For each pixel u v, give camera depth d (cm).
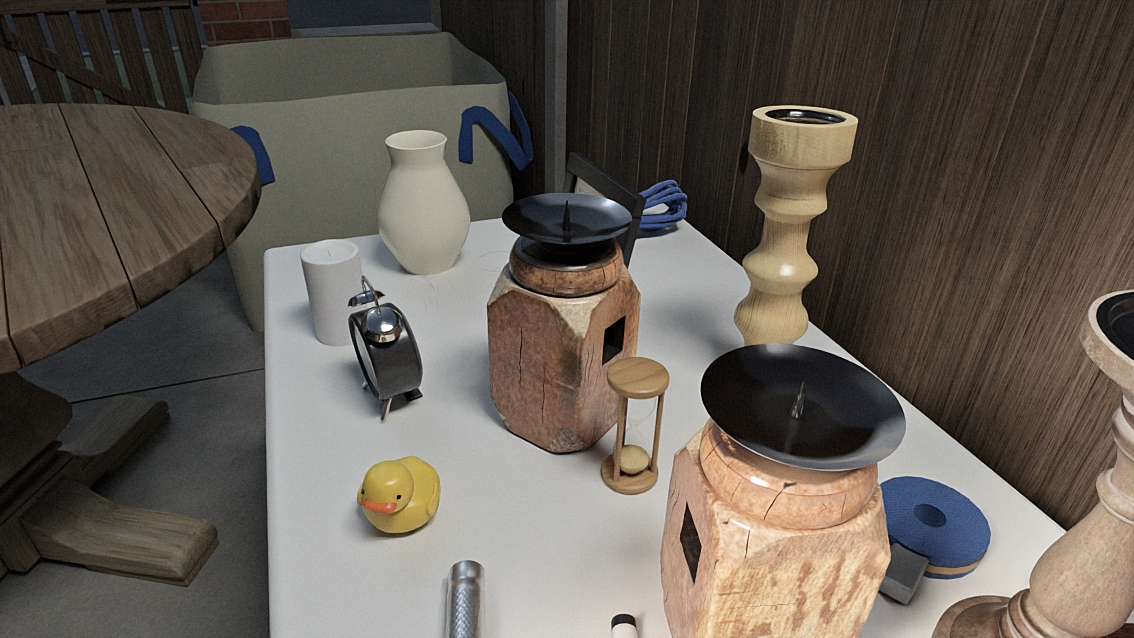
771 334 75.6
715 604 43.5
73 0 270.2
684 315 95.8
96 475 165.3
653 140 148.8
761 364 46.5
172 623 137.4
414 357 72.5
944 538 60.3
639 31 146.2
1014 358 77.2
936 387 88.5
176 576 142.0
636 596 57.9
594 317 63.9
